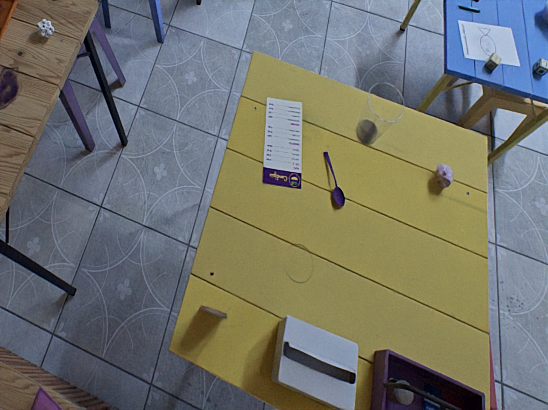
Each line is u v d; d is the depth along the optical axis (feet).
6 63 3.551
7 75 3.496
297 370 2.311
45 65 3.541
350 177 3.099
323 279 2.788
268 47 6.718
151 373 4.742
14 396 3.419
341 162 3.151
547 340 4.875
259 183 3.081
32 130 3.275
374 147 3.205
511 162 5.842
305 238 2.906
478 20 4.719
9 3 3.831
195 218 5.518
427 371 2.392
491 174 5.767
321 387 2.276
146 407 4.600
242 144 3.218
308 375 2.300
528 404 4.603
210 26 6.902
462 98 6.296
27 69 3.524
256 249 2.875
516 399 4.624
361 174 3.109
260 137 3.244
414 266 2.823
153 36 6.814
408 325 2.666
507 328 4.927
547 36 4.619
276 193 3.048
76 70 6.530
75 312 5.021
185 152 5.924
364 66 6.552
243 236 2.913
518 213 5.528
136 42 6.762
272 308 2.712
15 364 4.067
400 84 6.410
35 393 3.428
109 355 4.822
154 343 4.874
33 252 5.327
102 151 5.934
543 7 4.799
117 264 5.261
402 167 3.132
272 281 2.784
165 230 5.446
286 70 3.512
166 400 4.629
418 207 2.999
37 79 3.482
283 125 3.285
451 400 2.463
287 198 3.031
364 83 6.416
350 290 2.758
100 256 5.304
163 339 4.898
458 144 3.213
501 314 4.997
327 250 2.870
